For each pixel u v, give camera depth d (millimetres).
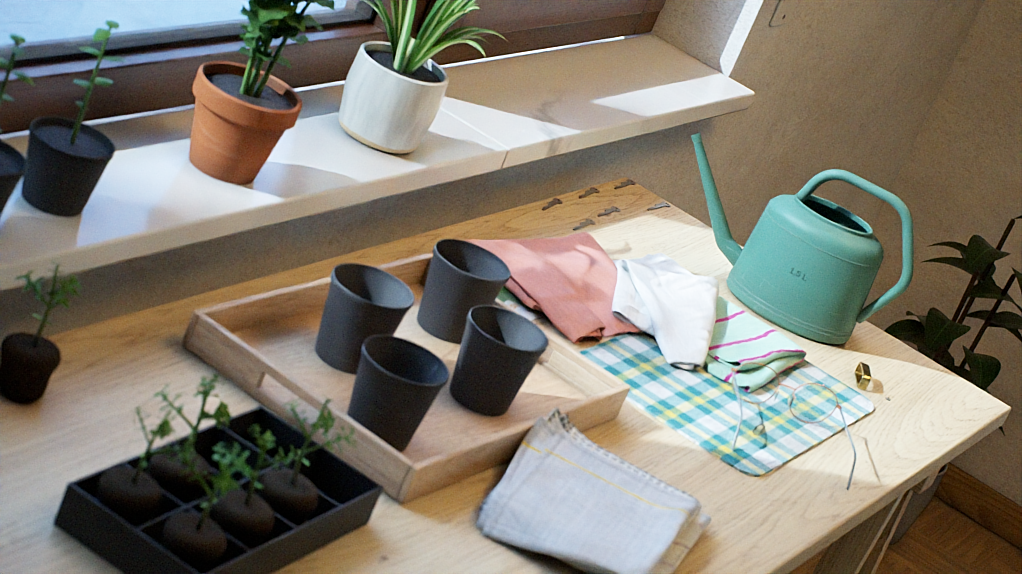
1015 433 4386
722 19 3348
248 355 2119
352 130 2544
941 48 4208
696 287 2702
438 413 2228
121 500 1792
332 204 2416
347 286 2258
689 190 3477
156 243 2160
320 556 1924
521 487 2108
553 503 2102
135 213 2164
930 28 4082
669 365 2556
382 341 2134
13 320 2122
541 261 2603
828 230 2756
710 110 3217
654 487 2211
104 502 1799
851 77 3850
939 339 3927
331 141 2521
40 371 1942
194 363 2141
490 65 2974
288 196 2339
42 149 2063
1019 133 4284
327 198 2399
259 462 1832
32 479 1860
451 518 2066
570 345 2508
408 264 2440
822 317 2782
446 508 2079
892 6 3831
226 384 2128
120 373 2071
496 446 2158
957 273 4391
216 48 2458
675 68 3288
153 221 2163
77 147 2088
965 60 4313
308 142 2492
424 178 2567
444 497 2096
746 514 2304
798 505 2369
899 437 2633
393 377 2067
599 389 2384
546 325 2531
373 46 2574
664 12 3393
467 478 2145
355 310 2193
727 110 3275
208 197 2261
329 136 2532
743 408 2528
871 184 2765
